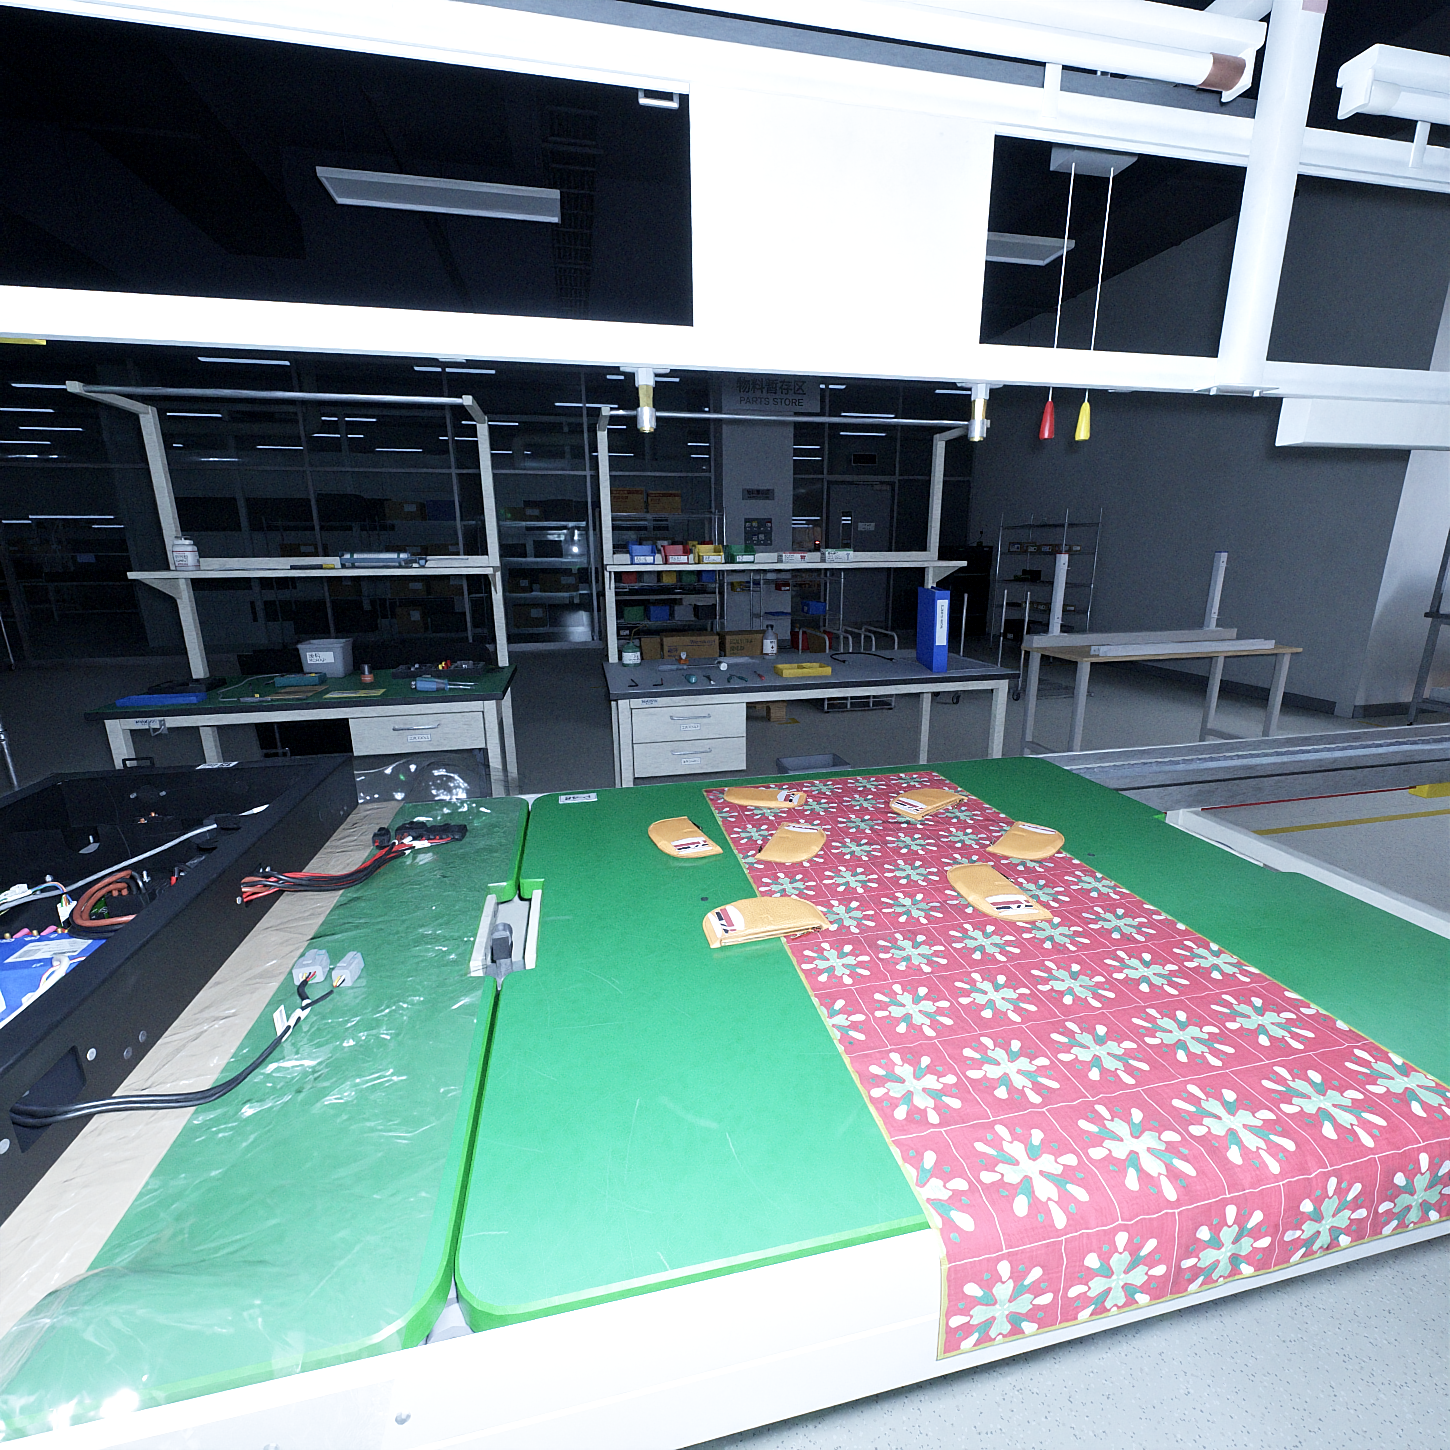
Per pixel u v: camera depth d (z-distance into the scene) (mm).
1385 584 4863
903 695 6008
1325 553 5202
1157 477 6648
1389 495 4773
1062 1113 566
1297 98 840
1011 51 730
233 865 807
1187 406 6280
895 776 1405
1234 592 5941
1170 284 6378
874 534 9551
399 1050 645
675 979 749
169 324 691
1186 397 6285
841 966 768
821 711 5441
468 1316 437
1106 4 720
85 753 4451
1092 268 5942
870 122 789
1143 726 4912
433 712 2279
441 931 847
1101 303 7203
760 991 727
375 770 4058
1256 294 891
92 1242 464
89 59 4406
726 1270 453
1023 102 813
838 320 834
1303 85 838
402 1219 482
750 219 787
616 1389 434
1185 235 5324
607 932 842
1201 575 6244
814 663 2757
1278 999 706
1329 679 5228
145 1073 615
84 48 4310
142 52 4637
